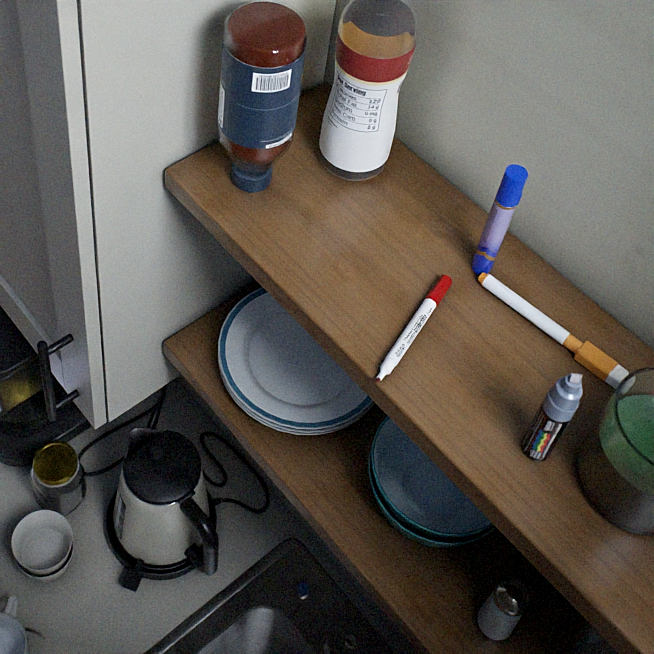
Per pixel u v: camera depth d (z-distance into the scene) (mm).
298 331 1258
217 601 1628
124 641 1584
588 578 767
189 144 1043
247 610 1623
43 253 1169
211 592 1641
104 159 965
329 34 1089
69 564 1661
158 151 1014
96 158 956
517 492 812
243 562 1676
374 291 939
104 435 1813
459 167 1020
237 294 1313
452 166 1028
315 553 1691
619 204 871
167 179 1036
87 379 1223
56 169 980
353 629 1602
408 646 1583
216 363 1241
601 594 760
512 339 910
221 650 1648
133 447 1610
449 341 906
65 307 1163
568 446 841
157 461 1555
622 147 841
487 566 1086
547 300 941
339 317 918
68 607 1615
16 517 1710
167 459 1558
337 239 979
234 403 1205
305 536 1710
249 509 1733
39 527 1663
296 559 1681
